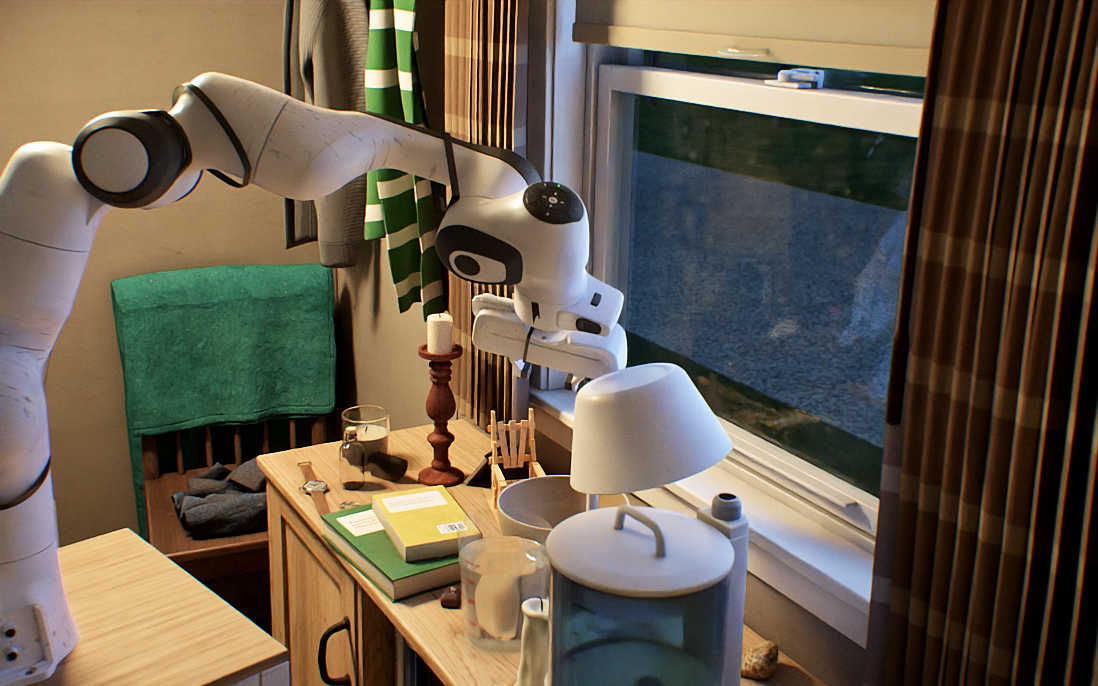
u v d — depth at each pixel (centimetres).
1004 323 105.8
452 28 191.9
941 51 108.6
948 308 111.0
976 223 106.8
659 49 163.9
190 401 264.3
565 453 197.7
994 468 108.9
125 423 269.4
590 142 189.3
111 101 251.0
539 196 137.3
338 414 292.8
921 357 114.8
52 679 146.6
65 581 169.0
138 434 260.1
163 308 258.0
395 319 255.4
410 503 178.2
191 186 144.5
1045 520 107.5
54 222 136.7
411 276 233.2
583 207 138.0
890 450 119.9
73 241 138.8
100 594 165.5
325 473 202.9
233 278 263.8
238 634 155.8
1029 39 100.5
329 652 193.2
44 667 147.3
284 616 211.2
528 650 139.3
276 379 270.6
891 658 123.8
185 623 158.3
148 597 164.7
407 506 177.2
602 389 140.9
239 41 260.3
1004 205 104.2
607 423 137.2
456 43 192.3
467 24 187.6
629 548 122.4
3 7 237.8
